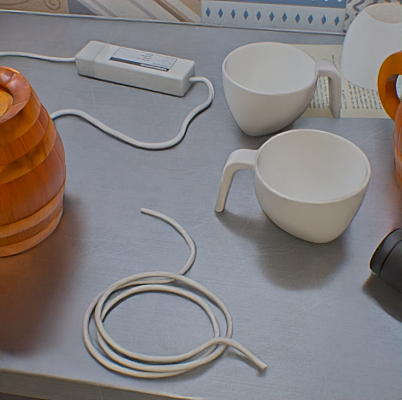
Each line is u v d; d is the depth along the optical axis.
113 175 0.708
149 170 0.713
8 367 0.536
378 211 0.659
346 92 0.813
